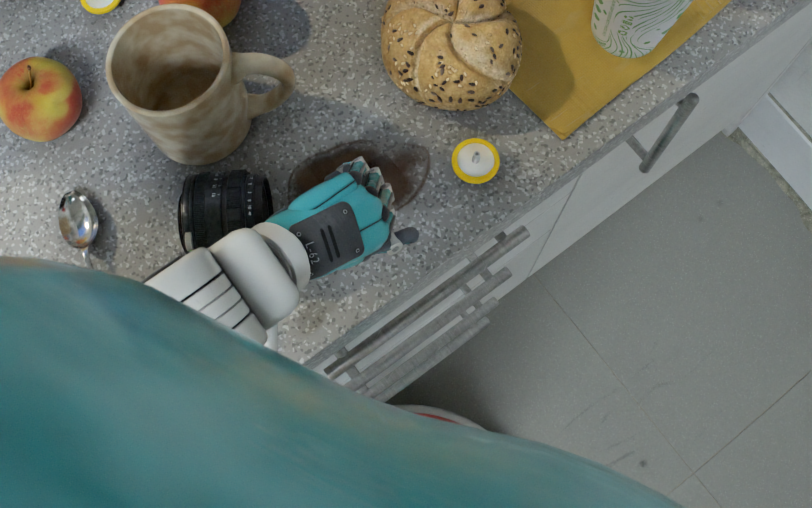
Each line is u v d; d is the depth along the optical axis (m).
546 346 1.468
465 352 1.468
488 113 0.612
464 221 0.590
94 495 0.059
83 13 0.641
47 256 0.588
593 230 1.523
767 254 1.506
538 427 1.431
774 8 0.634
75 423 0.064
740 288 1.490
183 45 0.577
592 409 1.438
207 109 0.526
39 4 0.644
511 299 1.491
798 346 1.460
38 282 0.084
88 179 0.603
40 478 0.058
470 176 0.584
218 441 0.070
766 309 1.479
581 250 1.513
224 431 0.072
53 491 0.058
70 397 0.067
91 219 0.590
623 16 0.560
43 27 0.638
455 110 0.593
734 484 1.398
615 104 0.613
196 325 0.097
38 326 0.075
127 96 0.547
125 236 0.591
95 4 0.626
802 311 1.477
